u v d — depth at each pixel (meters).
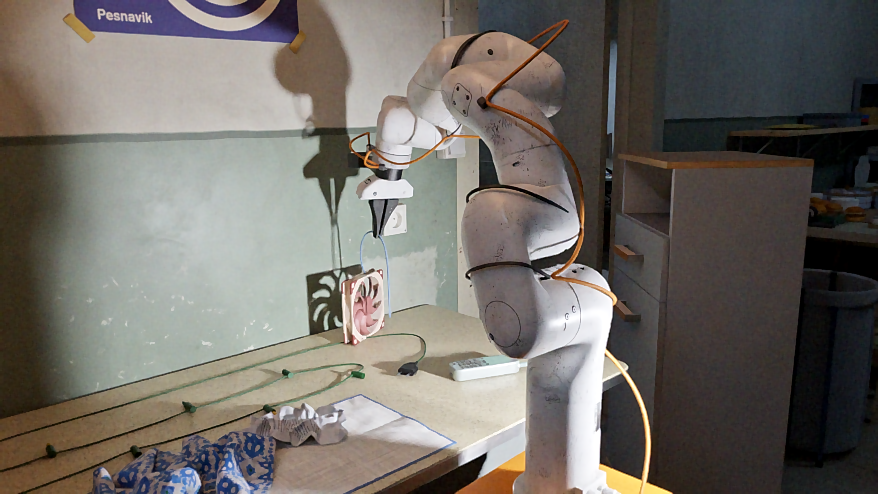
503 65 0.837
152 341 1.219
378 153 1.246
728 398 1.556
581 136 2.492
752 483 1.601
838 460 2.276
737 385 1.549
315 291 1.451
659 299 1.509
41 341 1.092
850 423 2.242
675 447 1.582
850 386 2.213
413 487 0.876
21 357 1.075
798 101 3.241
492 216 0.712
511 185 0.751
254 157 1.307
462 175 1.708
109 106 1.113
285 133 1.347
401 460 0.906
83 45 1.074
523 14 2.649
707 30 2.507
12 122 1.022
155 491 0.739
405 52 1.529
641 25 2.292
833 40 3.458
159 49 1.156
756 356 1.534
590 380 0.774
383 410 1.061
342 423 0.992
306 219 1.409
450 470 0.923
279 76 1.320
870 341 2.210
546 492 0.805
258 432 0.972
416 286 1.656
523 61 0.852
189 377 1.217
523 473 0.889
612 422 1.939
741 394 1.554
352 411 1.060
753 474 1.596
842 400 2.221
